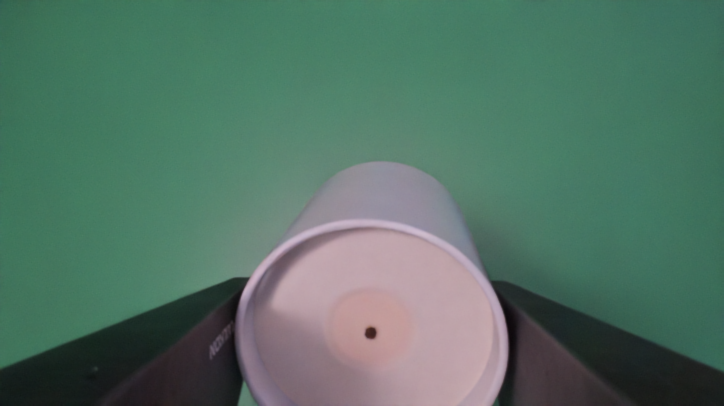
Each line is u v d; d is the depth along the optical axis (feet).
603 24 0.979
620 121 0.942
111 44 1.145
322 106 1.039
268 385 0.364
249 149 1.047
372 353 0.364
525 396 0.293
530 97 0.976
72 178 1.100
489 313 0.343
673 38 0.954
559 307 0.312
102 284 1.045
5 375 0.195
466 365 0.356
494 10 1.018
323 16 1.074
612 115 0.946
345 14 1.067
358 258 0.343
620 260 0.900
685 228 0.892
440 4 1.038
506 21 1.010
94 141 1.107
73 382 0.190
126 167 1.084
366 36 1.051
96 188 1.086
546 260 0.919
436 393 0.364
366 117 1.020
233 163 1.047
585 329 0.265
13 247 1.092
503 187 0.954
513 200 0.947
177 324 0.268
